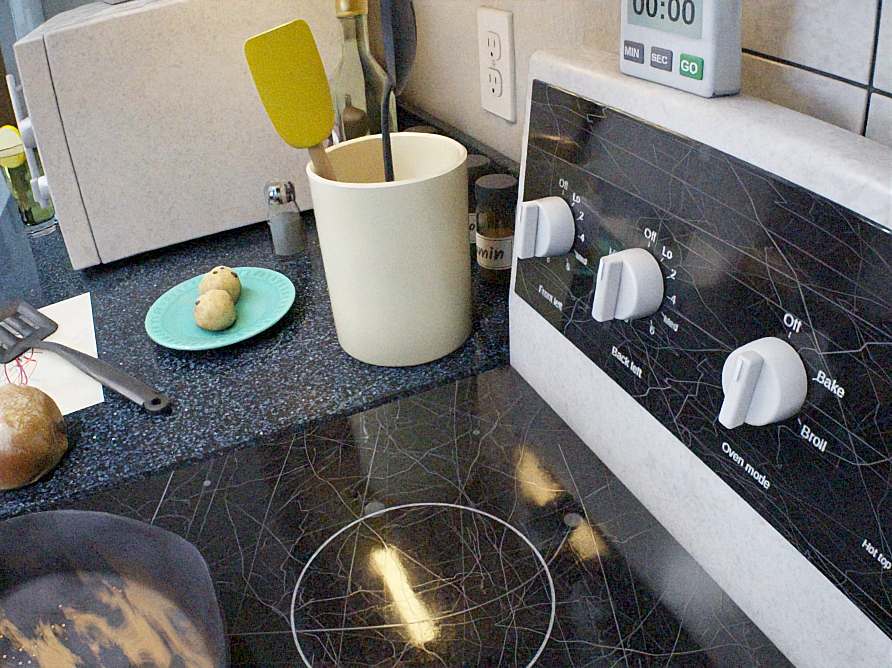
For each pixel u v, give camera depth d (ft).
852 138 0.933
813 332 0.947
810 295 0.941
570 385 1.639
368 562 1.376
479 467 1.595
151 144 2.424
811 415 0.972
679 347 1.235
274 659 1.182
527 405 1.774
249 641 1.216
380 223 1.701
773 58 1.232
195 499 1.543
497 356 1.969
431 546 1.405
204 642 1.186
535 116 1.533
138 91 2.308
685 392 1.240
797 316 0.970
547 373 1.737
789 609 1.075
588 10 1.751
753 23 1.235
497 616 1.249
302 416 1.792
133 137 2.380
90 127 2.288
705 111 1.081
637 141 1.234
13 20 13.195
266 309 2.211
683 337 1.221
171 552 1.246
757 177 0.992
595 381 1.523
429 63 2.825
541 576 1.322
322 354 2.029
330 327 2.151
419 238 1.743
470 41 2.429
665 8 1.117
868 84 1.043
